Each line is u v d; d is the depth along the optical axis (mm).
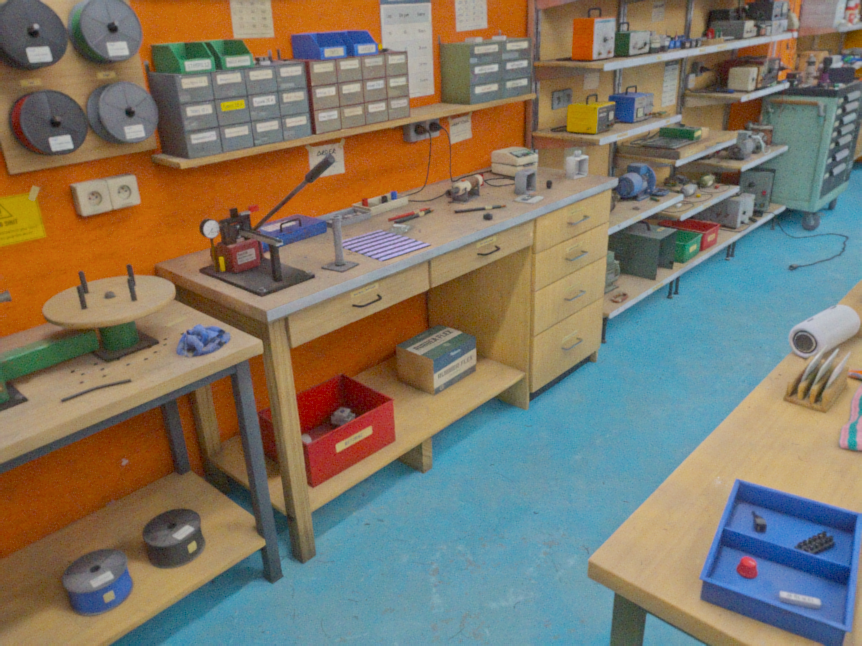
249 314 1891
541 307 2841
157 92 2024
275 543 2118
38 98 1749
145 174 2114
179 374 1696
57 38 1738
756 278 4275
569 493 2494
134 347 1820
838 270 4349
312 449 2228
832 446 1273
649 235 3778
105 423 1621
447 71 2872
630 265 3883
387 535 2330
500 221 2478
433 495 2510
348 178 2697
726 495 1160
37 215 1923
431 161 3011
